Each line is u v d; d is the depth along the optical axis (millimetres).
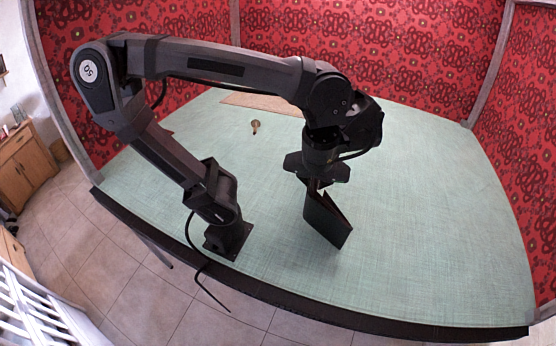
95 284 902
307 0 855
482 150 739
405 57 857
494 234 413
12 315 181
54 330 340
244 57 199
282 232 460
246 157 650
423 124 865
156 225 456
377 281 369
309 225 475
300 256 417
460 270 358
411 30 759
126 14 484
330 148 287
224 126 784
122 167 605
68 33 330
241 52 203
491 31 545
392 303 330
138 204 498
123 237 1188
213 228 374
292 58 220
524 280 280
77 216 1254
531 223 354
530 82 396
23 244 917
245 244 436
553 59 242
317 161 316
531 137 410
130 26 522
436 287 339
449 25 651
